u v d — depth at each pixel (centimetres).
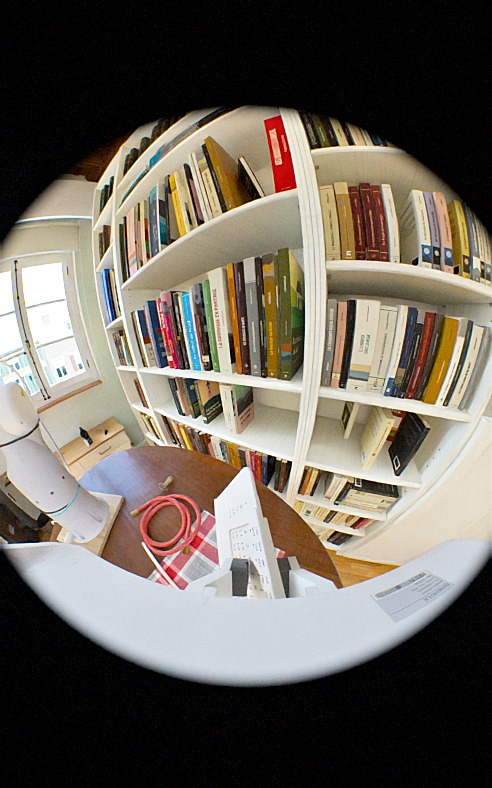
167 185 21.1
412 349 19.3
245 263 27.2
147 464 49.2
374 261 15.9
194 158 14.5
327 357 28.2
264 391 68.9
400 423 37.5
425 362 19.1
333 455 41.3
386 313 20.0
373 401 25.4
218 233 27.6
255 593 5.3
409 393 22.7
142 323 55.5
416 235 11.1
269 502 36.4
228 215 21.3
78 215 34.1
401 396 23.4
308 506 54.0
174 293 41.0
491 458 10.8
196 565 22.3
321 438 48.5
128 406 140.7
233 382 40.5
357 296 36.4
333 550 63.5
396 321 20.0
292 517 31.9
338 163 9.1
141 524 28.0
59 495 17.8
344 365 27.6
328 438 48.1
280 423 58.4
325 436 49.1
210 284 33.4
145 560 21.5
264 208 19.3
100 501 30.0
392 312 19.3
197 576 20.2
